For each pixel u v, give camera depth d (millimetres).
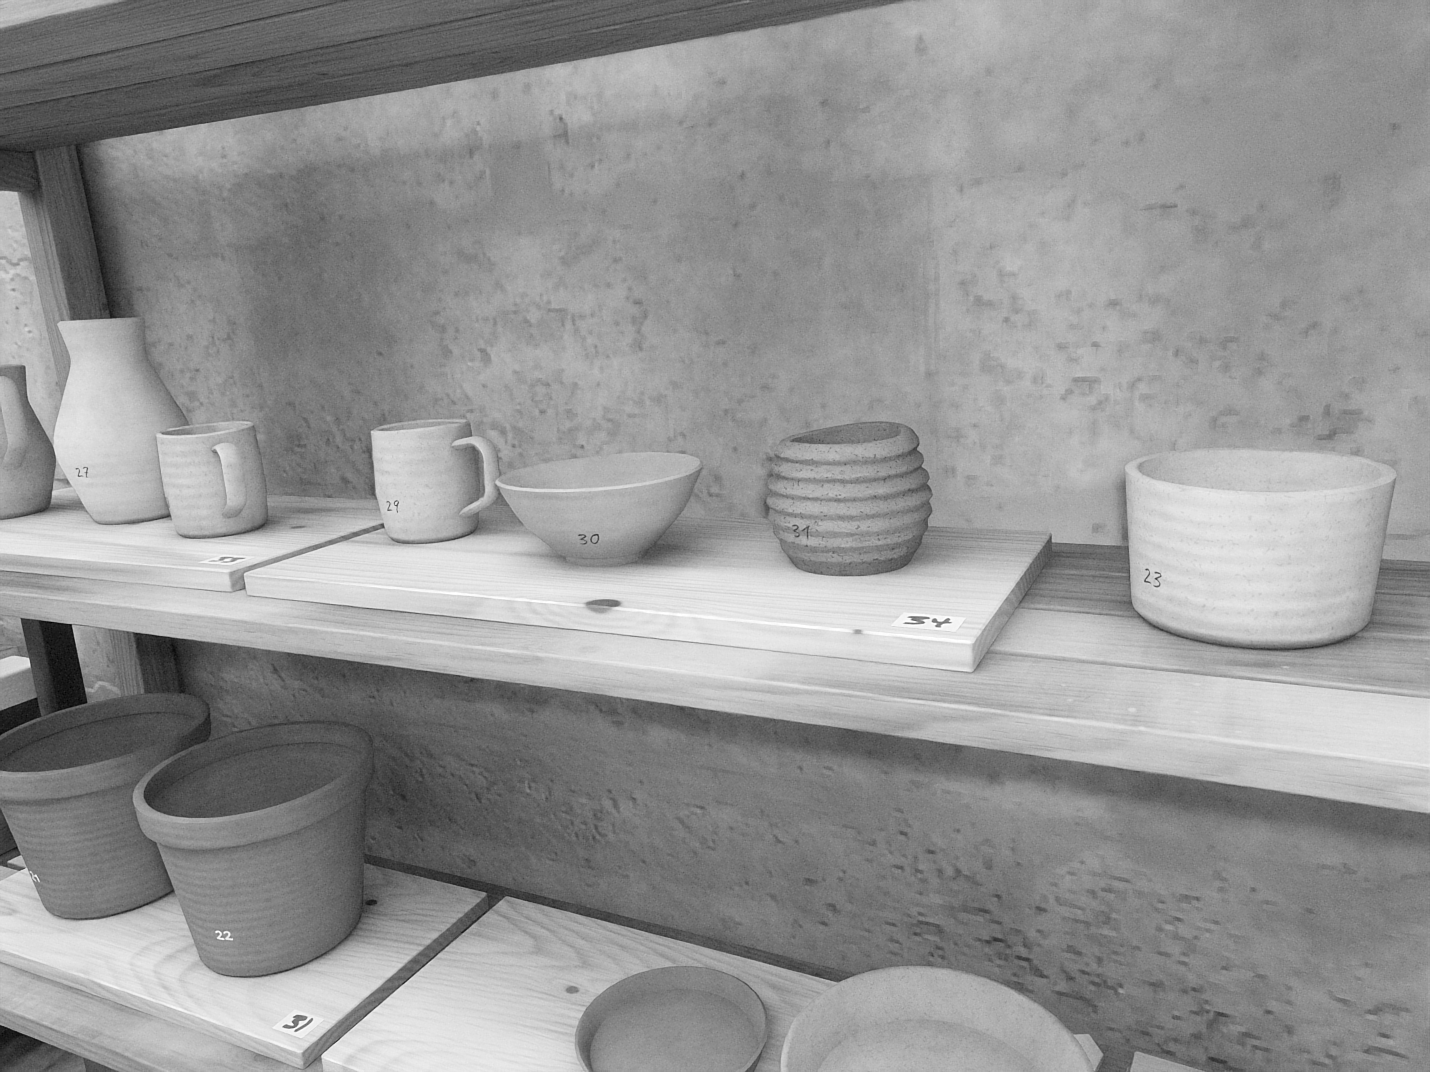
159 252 1277
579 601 678
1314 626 562
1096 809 915
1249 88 750
